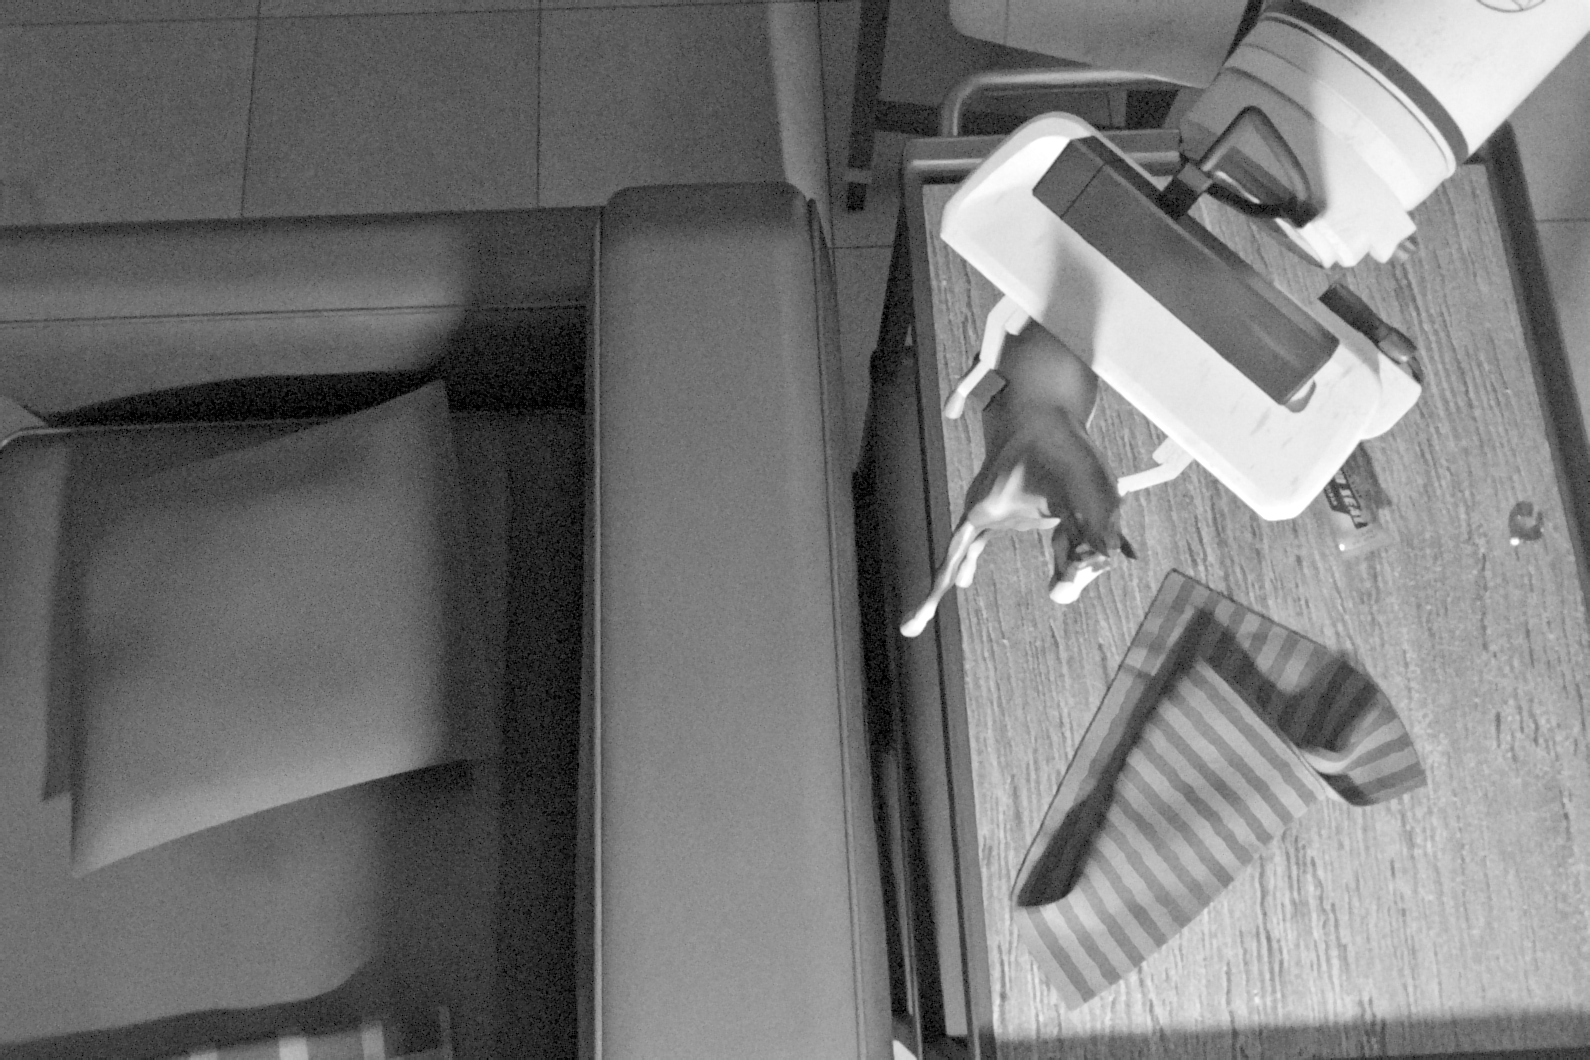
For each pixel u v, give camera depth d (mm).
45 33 1845
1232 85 516
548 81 1831
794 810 774
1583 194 1793
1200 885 768
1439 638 815
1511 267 893
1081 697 802
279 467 1100
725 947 751
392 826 1100
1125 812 771
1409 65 480
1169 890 767
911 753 1123
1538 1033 748
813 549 825
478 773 1110
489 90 1826
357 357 1151
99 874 1089
